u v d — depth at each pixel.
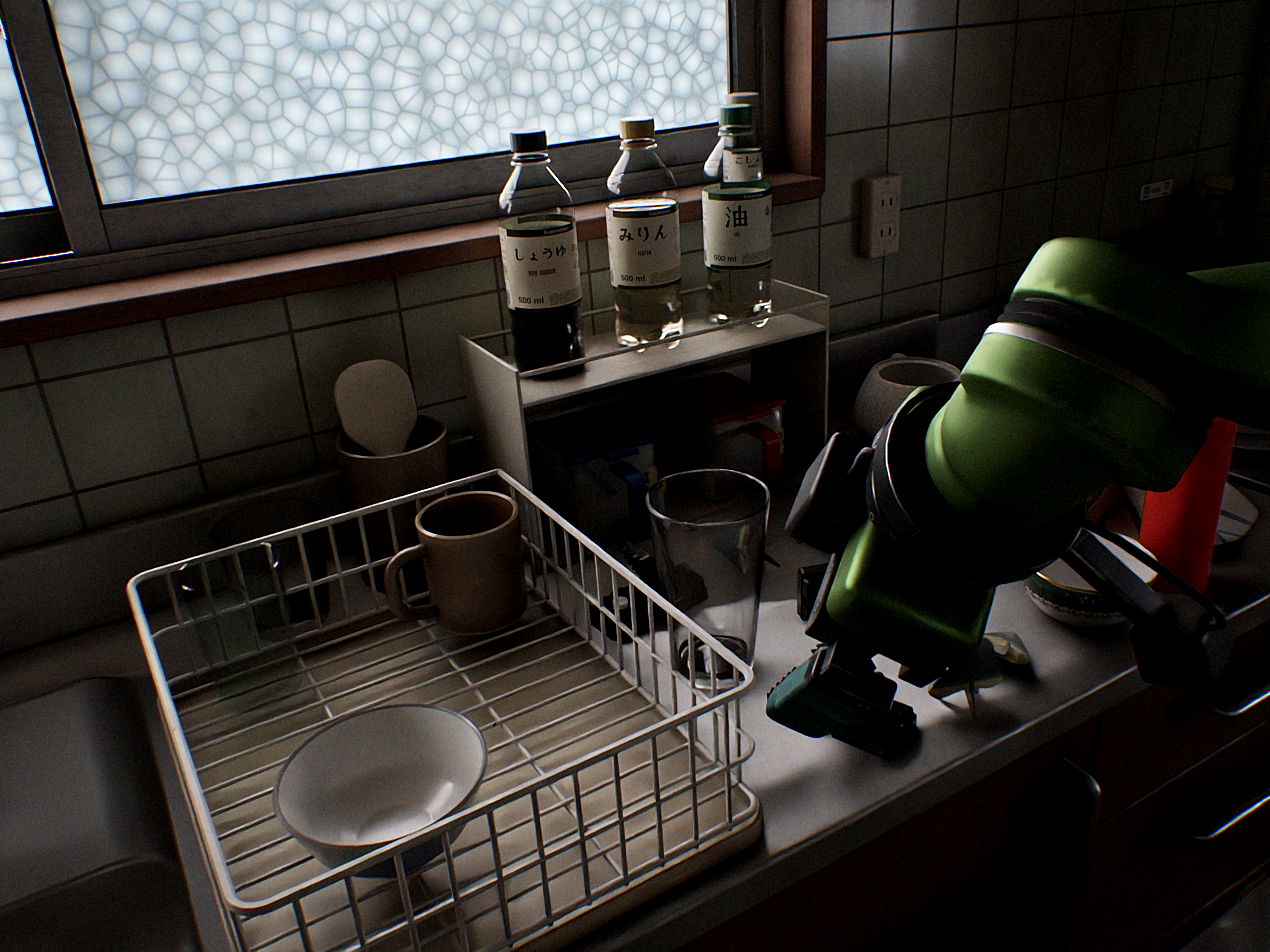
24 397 0.828
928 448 0.327
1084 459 0.274
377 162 0.982
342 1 0.920
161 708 0.758
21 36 0.799
